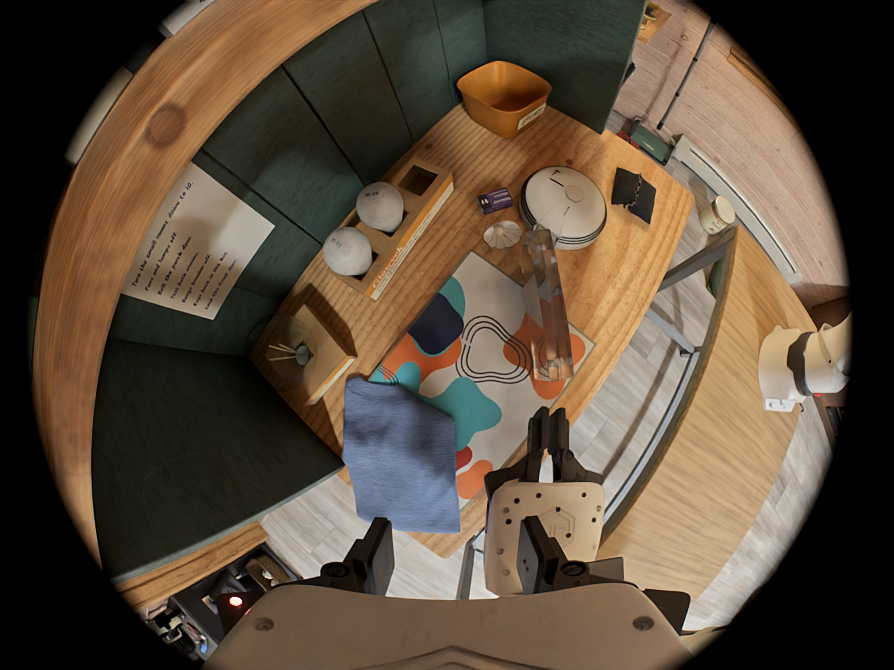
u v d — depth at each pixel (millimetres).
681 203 386
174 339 293
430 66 342
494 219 429
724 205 996
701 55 546
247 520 199
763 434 351
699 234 1194
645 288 384
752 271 399
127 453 135
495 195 415
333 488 1318
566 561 83
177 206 206
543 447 253
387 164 450
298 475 312
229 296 350
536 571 85
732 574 817
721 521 344
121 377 181
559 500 217
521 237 420
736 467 359
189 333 314
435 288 429
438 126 465
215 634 526
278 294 440
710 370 402
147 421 182
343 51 229
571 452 253
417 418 389
